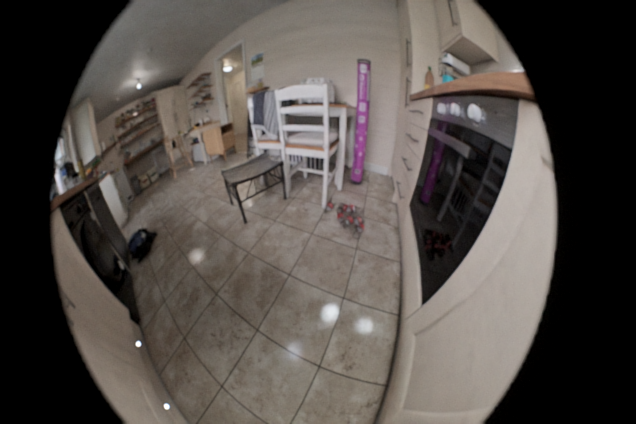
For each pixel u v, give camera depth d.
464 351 0.087
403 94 0.997
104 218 0.395
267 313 0.632
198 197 1.538
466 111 0.176
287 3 0.868
